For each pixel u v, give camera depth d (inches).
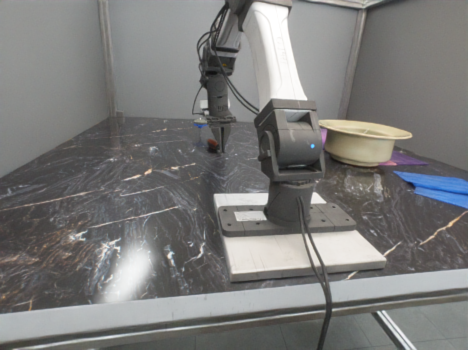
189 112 49.22
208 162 26.22
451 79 32.67
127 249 12.70
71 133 30.78
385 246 14.64
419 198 21.66
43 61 24.75
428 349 46.59
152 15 42.61
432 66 35.20
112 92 44.38
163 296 10.21
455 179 27.06
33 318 9.32
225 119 27.72
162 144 31.26
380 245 14.70
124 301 9.85
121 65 44.25
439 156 34.17
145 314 10.26
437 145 34.45
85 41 34.83
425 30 36.28
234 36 22.24
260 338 46.00
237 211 15.17
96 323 9.94
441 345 47.56
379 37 44.95
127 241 13.29
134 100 46.59
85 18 34.82
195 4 43.25
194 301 10.51
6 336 9.36
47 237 13.08
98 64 39.97
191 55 45.85
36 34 23.64
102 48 41.79
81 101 33.63
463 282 13.66
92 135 32.78
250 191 20.36
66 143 28.65
